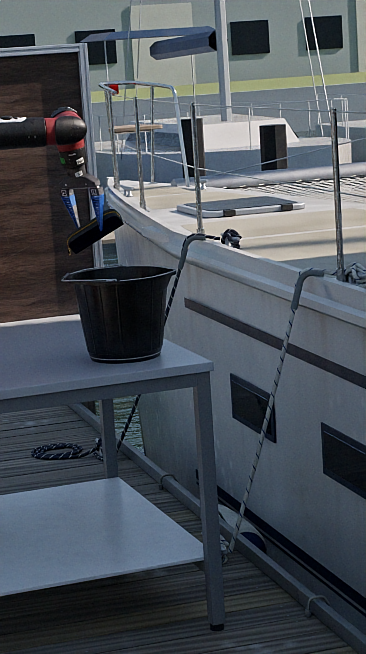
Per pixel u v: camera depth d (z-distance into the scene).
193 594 5.266
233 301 6.458
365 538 5.361
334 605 5.719
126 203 8.723
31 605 5.262
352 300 5.222
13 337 5.414
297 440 5.897
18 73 5.613
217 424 6.875
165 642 4.857
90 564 4.913
